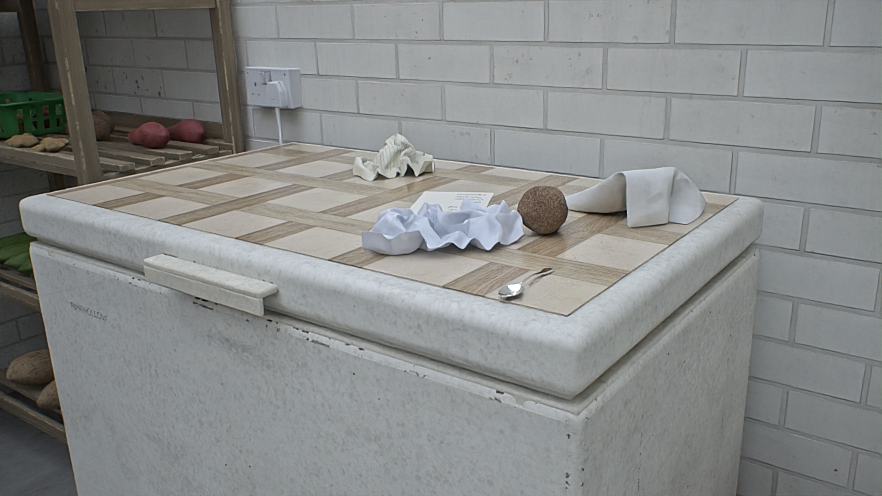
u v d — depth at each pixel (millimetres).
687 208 1014
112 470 1271
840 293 1169
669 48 1222
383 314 799
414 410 815
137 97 2090
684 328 897
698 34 1190
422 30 1489
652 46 1237
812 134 1133
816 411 1238
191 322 1019
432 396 794
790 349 1236
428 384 793
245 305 883
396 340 801
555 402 712
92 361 1211
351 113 1653
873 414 1187
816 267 1179
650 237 932
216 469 1080
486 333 725
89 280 1149
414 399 811
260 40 1756
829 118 1114
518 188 1187
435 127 1532
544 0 1324
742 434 1323
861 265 1141
